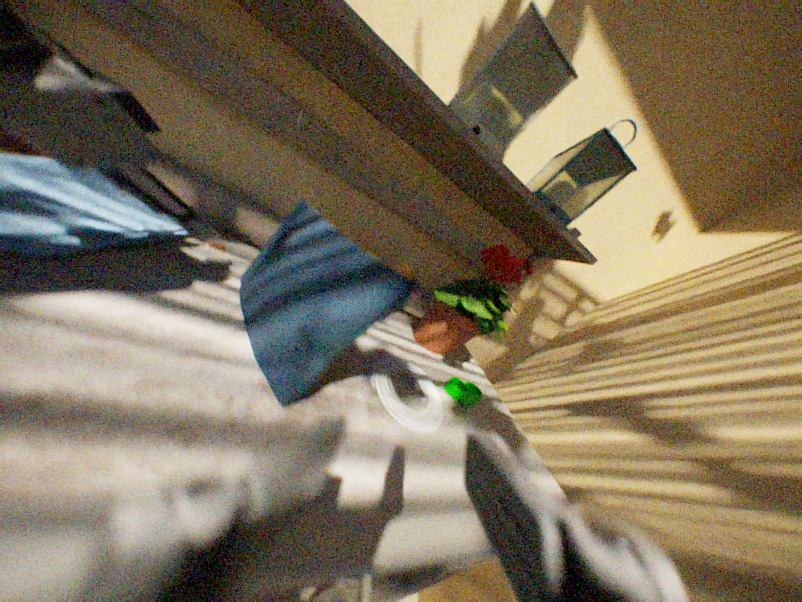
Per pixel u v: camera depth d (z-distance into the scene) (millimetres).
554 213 394
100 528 85
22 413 98
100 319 151
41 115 117
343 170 394
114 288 178
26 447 91
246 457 127
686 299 583
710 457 394
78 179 259
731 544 330
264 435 142
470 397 312
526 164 476
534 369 774
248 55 325
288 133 354
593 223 585
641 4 377
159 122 343
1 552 72
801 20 433
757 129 534
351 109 377
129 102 151
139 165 165
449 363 425
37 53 112
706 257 616
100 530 85
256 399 160
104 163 149
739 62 451
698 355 494
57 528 81
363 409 205
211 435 127
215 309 217
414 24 339
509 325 729
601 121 460
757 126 530
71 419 104
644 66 424
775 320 446
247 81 317
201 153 370
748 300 495
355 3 318
